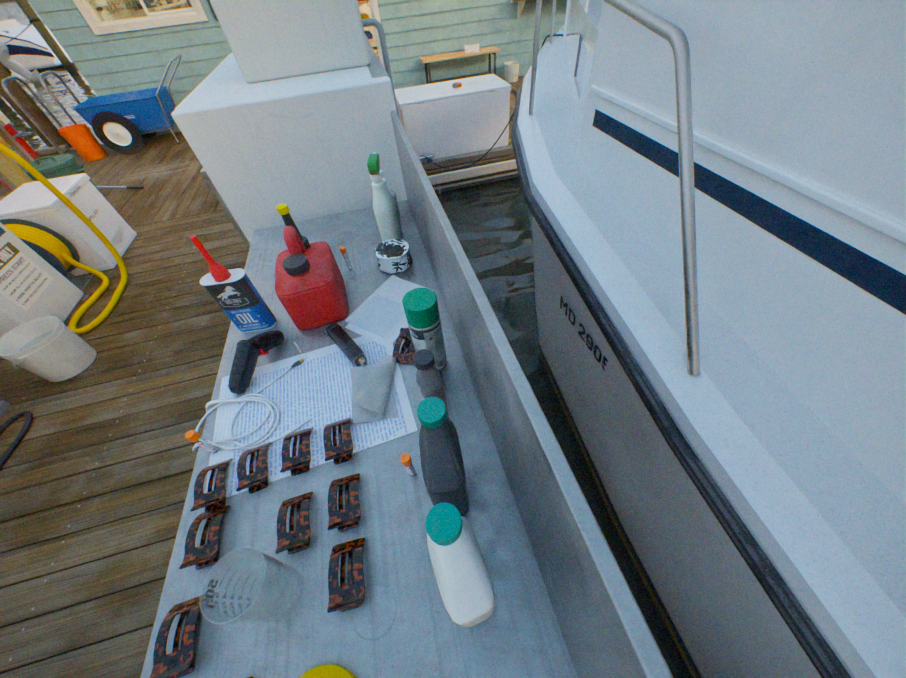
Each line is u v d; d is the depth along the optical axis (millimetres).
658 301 915
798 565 582
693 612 1018
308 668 471
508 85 3312
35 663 1184
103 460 1671
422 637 483
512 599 503
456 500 508
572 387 1579
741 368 788
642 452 1010
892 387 586
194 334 2212
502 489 605
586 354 1249
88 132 4458
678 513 909
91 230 2683
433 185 3670
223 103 1070
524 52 5590
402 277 1023
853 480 638
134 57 4518
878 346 591
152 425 1782
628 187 1088
